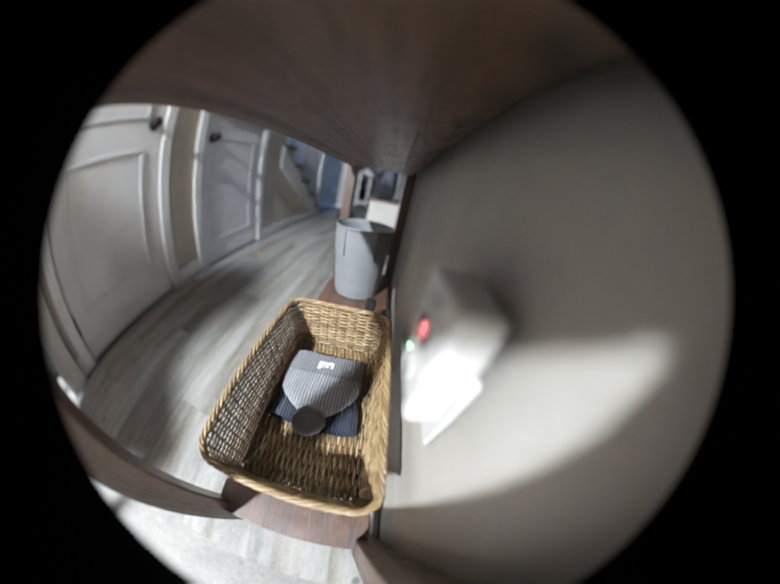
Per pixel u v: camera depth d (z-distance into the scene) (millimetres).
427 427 174
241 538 115
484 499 67
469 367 104
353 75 76
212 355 528
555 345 69
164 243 580
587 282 56
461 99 85
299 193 2113
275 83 75
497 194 141
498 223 138
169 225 583
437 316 118
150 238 480
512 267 115
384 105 123
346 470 250
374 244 624
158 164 367
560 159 66
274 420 294
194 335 560
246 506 136
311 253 1506
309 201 2487
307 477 220
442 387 114
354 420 318
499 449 80
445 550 60
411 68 62
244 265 1130
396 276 912
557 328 70
